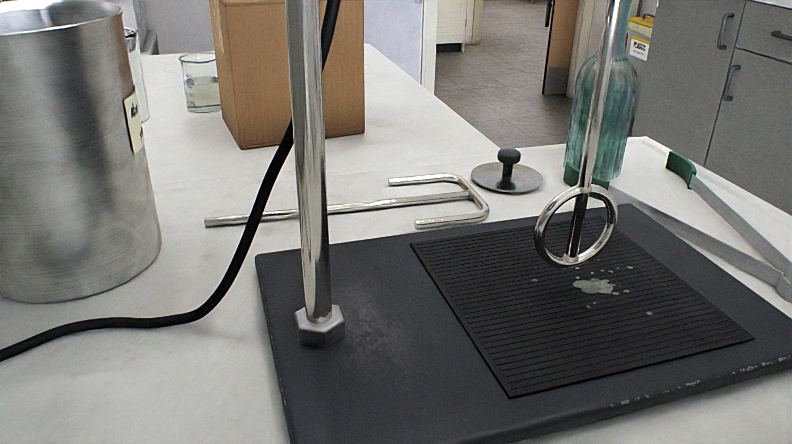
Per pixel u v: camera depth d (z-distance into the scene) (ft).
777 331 1.223
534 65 15.848
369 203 1.796
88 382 1.145
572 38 12.814
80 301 1.376
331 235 1.670
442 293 1.321
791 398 1.133
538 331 1.206
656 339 1.189
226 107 2.343
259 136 2.215
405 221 1.750
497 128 11.369
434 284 1.362
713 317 1.253
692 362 1.138
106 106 1.273
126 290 1.420
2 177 1.201
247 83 2.110
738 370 1.122
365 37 9.093
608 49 1.092
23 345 1.204
